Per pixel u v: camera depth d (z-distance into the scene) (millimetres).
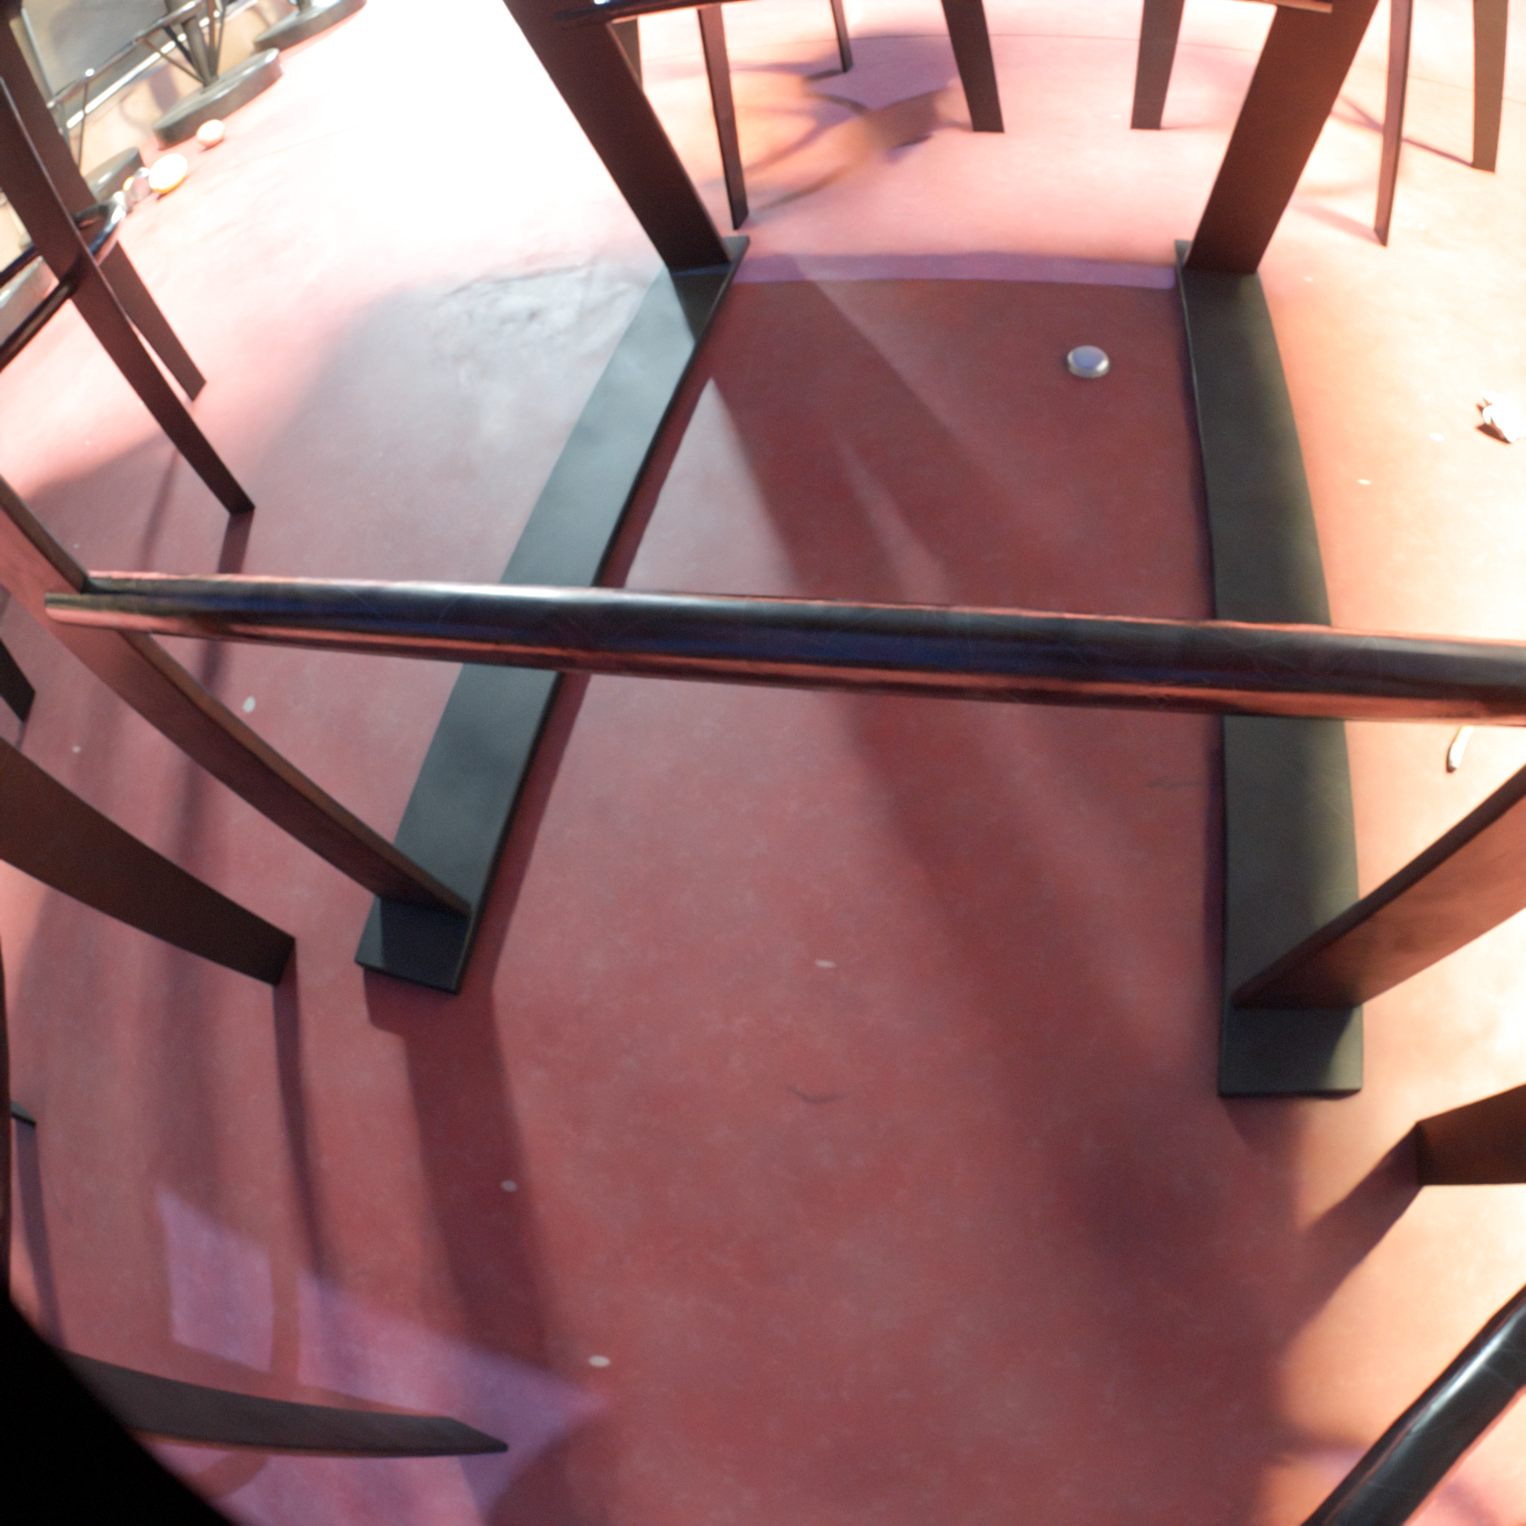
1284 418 638
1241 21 1187
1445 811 466
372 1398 323
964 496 633
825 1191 394
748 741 540
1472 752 484
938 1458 310
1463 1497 244
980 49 878
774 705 553
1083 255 792
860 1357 344
